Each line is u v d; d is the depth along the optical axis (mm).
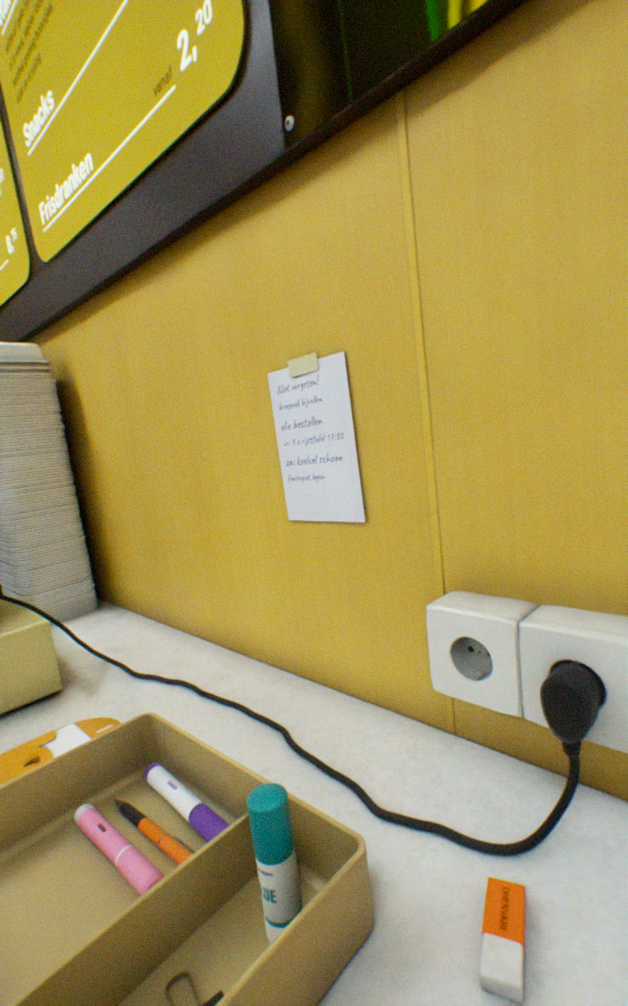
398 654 544
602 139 335
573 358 370
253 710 596
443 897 338
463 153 397
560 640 371
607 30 324
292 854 309
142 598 972
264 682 661
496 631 406
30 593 962
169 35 569
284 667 693
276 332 581
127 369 842
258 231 570
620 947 298
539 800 411
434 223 425
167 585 889
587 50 332
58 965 271
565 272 363
